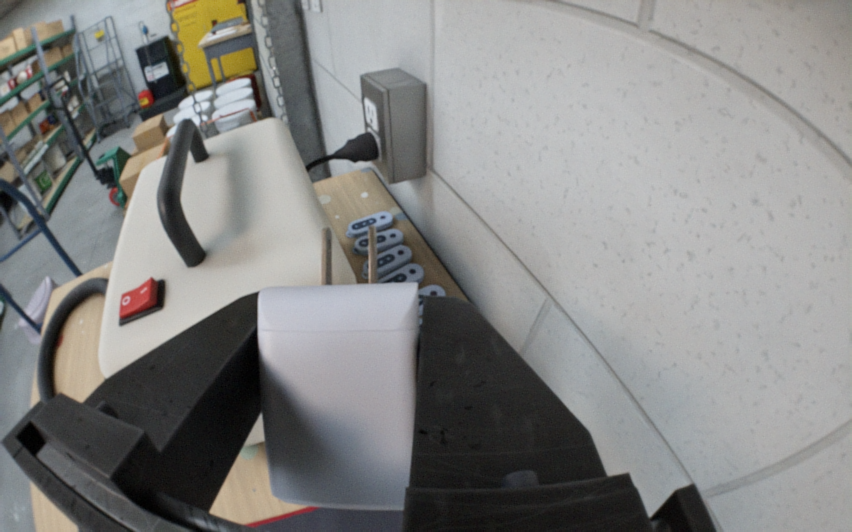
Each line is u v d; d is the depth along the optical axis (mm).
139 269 179
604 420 228
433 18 258
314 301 89
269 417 81
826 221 56
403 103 323
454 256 409
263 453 278
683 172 122
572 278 226
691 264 132
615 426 216
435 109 323
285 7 705
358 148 365
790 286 78
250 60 4145
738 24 64
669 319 153
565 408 60
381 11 340
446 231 406
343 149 366
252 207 215
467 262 381
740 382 109
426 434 57
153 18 3215
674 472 157
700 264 126
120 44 3166
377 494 77
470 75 249
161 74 3498
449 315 97
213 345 81
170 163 175
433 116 332
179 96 3593
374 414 81
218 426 67
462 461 51
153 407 57
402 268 424
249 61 4148
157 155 1984
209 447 62
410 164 381
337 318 87
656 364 168
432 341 85
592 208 188
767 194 83
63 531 151
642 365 180
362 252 450
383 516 241
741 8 59
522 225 263
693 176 117
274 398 82
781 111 64
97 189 2406
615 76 136
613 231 178
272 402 82
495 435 56
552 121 192
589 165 178
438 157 357
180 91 3757
